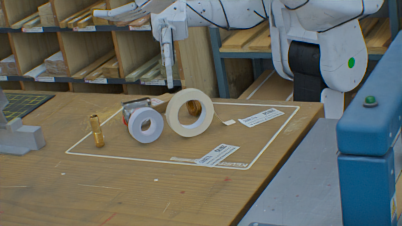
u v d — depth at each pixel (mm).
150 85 3656
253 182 1338
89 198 1380
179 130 1544
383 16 3512
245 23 2093
